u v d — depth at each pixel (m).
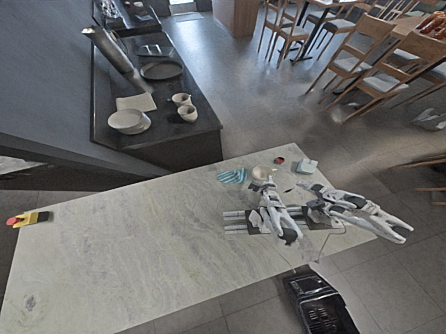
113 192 0.571
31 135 0.253
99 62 0.624
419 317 0.846
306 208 0.478
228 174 0.591
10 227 1.157
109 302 0.410
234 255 0.456
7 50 0.281
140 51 0.752
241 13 2.350
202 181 0.583
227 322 0.858
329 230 0.483
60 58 0.416
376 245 1.027
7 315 0.402
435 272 0.944
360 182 1.258
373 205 0.269
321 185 0.343
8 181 0.505
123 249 0.473
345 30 1.850
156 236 0.489
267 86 1.959
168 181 0.587
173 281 0.429
